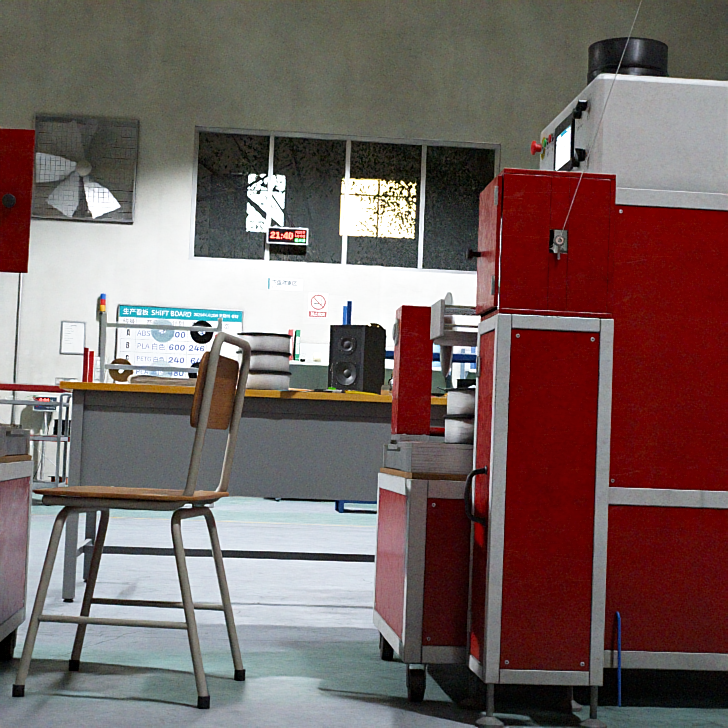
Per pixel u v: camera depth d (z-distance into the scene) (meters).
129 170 14.645
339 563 6.930
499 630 2.978
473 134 15.029
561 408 3.015
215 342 3.121
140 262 14.644
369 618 4.765
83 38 14.706
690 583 3.282
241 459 4.971
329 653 3.929
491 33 15.101
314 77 14.905
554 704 3.272
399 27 15.014
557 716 3.124
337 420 5.008
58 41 14.681
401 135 14.958
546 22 15.162
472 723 3.005
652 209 3.318
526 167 15.063
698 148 3.375
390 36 15.000
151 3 14.788
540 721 3.057
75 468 4.900
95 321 14.572
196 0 14.832
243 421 4.978
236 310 14.684
